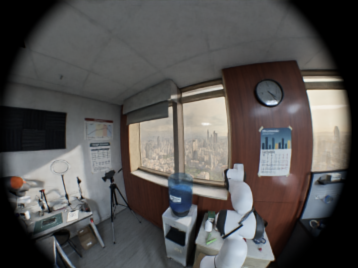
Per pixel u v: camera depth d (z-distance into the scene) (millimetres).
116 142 1799
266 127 646
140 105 1372
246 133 748
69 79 700
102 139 1524
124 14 296
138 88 1277
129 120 1641
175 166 1250
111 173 1197
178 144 1232
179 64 829
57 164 810
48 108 718
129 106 1540
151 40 527
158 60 759
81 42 374
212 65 812
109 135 1660
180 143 1291
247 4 204
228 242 202
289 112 518
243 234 202
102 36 397
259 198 631
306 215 297
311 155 387
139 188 1546
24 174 401
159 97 1172
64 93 900
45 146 683
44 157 662
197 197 983
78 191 1008
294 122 493
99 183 1367
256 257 267
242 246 168
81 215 675
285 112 540
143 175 1531
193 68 889
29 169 467
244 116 757
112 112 1726
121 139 1851
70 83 772
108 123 1645
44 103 661
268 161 624
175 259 667
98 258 533
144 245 903
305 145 428
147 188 1428
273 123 609
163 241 1002
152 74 975
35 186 489
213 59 726
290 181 484
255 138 702
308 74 449
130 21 350
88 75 755
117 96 1440
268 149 630
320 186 275
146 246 890
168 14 337
